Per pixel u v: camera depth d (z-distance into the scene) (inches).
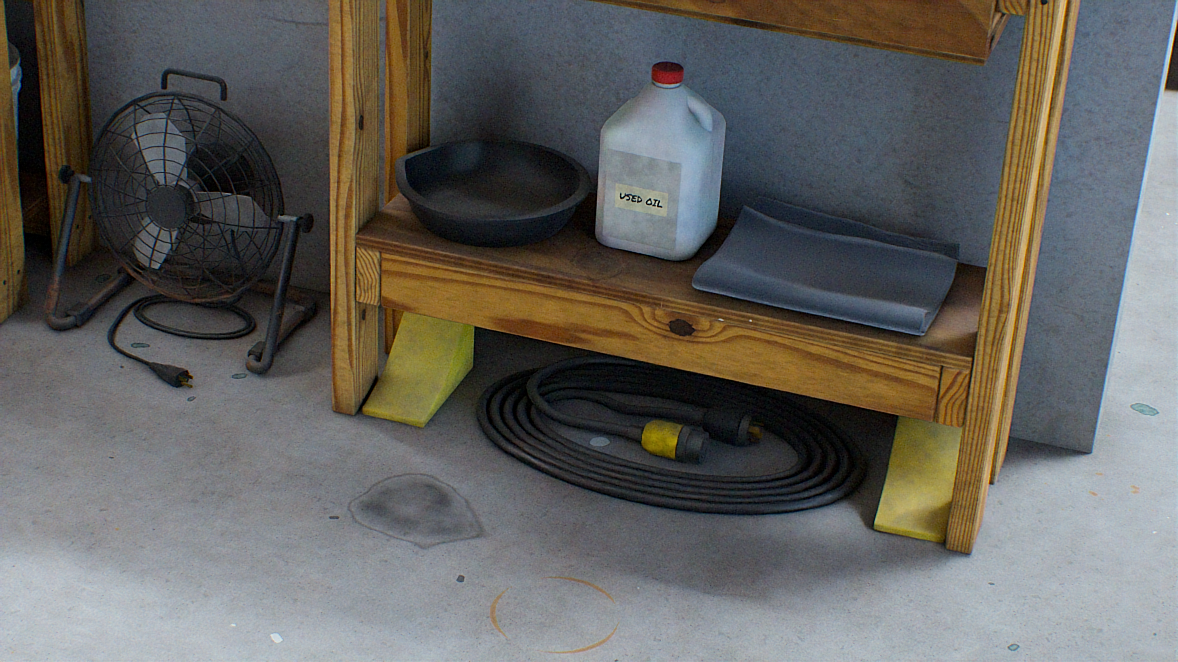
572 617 111.58
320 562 114.70
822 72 123.33
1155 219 157.61
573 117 129.69
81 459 122.25
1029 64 105.23
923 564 117.43
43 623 108.88
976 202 123.79
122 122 133.10
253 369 130.92
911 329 113.58
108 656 106.82
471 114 131.84
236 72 135.92
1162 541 120.62
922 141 123.21
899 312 114.14
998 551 118.91
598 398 130.18
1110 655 111.13
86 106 139.91
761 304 117.33
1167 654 111.46
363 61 118.54
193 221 135.24
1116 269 122.84
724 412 126.45
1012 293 110.88
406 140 127.24
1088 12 116.91
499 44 129.14
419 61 126.48
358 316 125.26
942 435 122.60
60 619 109.23
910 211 125.34
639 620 111.66
